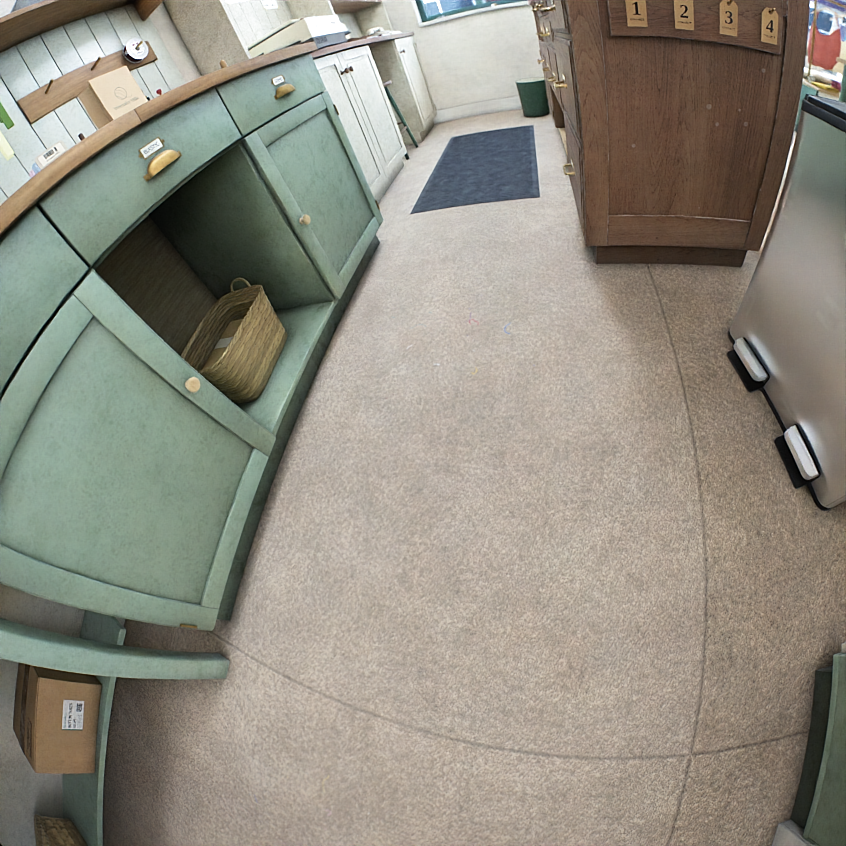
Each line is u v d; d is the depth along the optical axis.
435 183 1.755
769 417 0.615
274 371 1.008
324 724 0.506
